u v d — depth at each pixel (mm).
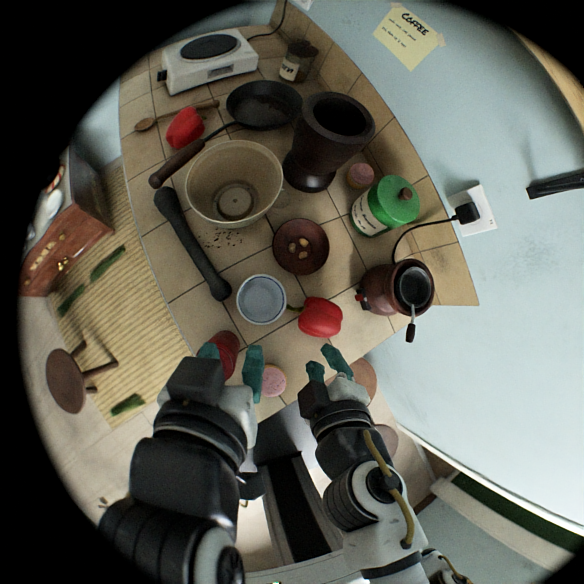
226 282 371
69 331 615
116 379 765
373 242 519
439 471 1741
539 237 277
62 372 416
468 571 817
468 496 1410
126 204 739
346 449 188
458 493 1490
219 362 143
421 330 718
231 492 95
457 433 830
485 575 709
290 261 434
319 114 303
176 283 355
